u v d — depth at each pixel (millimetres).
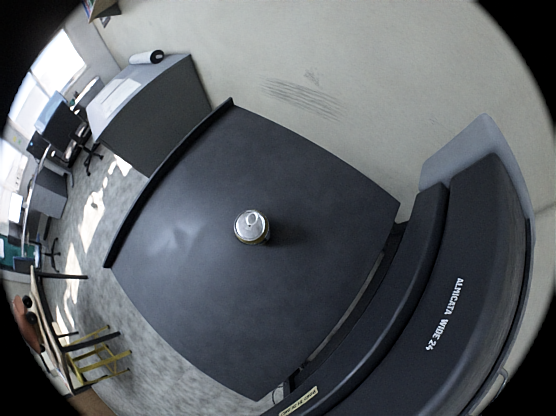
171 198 422
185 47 560
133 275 356
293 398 201
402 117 396
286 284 366
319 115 639
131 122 606
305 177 437
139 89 522
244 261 380
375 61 296
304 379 443
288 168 444
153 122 746
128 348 683
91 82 741
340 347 254
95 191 1078
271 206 416
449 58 128
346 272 372
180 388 626
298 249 388
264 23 333
